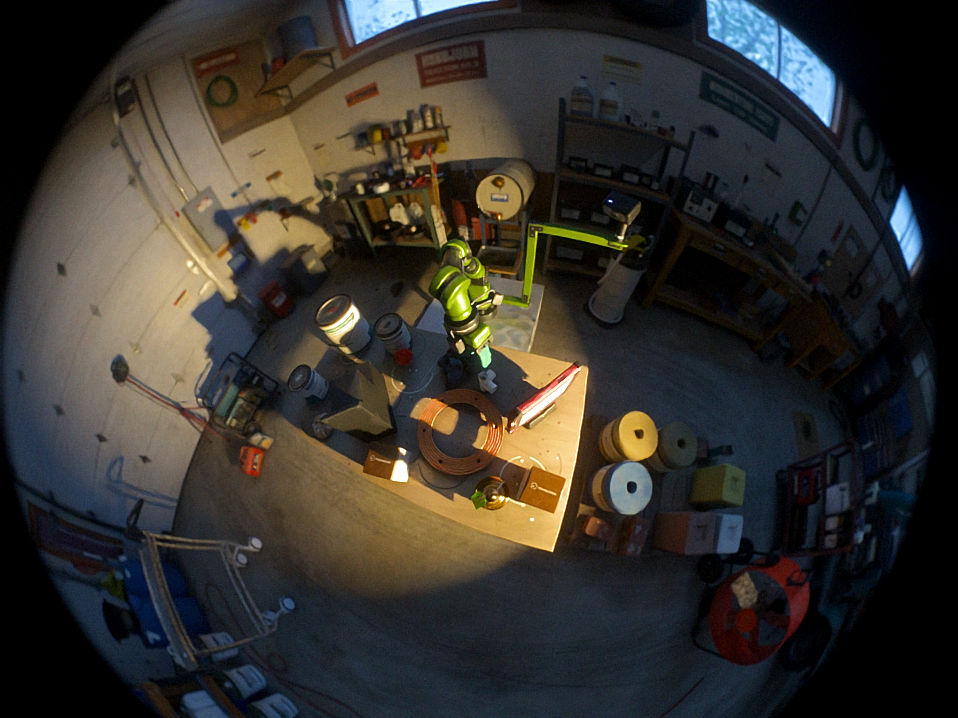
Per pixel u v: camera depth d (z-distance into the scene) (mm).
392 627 746
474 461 559
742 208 787
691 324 1540
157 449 930
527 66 783
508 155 1518
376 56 777
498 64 818
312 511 1143
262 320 2074
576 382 658
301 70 740
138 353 743
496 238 2322
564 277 1986
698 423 1117
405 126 1389
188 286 1169
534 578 866
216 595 614
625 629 569
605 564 834
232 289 1699
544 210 1858
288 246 2219
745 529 616
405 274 2292
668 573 692
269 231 1894
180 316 1159
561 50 582
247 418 1383
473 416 644
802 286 539
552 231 633
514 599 815
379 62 851
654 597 635
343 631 701
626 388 1349
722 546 456
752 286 1229
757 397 1057
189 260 1094
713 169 772
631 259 1139
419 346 803
